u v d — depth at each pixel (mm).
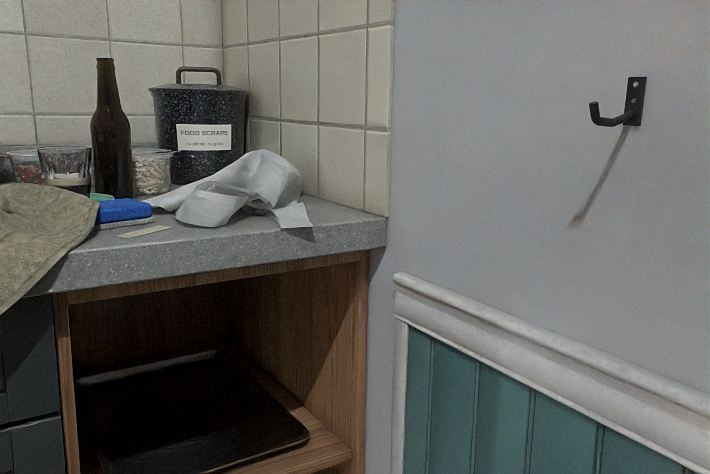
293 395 1262
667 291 584
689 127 552
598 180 633
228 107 1229
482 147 766
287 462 1039
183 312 1482
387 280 970
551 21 662
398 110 901
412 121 876
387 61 898
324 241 893
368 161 966
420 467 930
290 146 1185
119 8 1286
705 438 555
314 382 1176
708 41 532
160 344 1466
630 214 607
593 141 633
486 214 772
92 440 1058
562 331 692
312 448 1081
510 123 724
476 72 762
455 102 798
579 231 659
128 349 1427
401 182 913
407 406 942
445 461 877
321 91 1065
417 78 858
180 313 1478
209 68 1272
